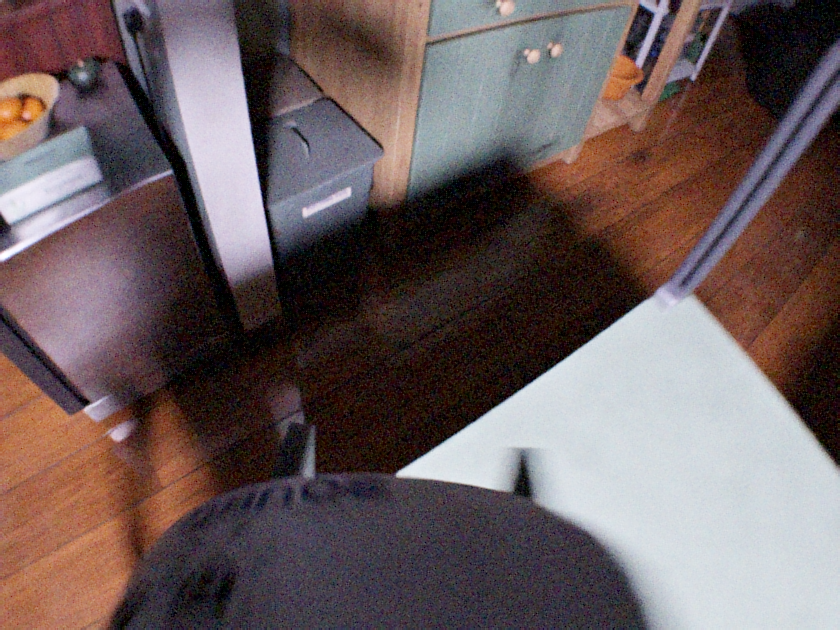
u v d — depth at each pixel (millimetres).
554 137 1628
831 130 2382
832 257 1806
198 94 737
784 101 2207
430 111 1190
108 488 1146
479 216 1687
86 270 853
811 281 1714
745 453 356
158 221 886
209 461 1213
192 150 811
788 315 1611
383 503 56
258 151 1191
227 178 905
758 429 368
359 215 1363
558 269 1604
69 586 1010
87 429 1214
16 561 1016
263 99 1297
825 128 2379
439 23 986
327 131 1245
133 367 1138
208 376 1325
